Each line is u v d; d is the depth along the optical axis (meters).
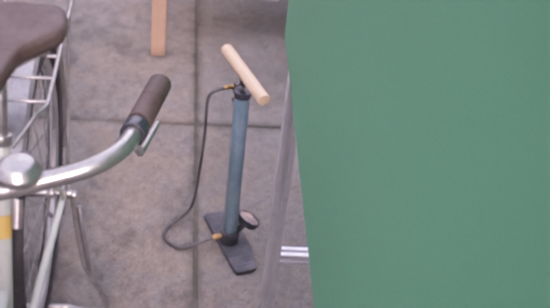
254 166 2.831
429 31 0.741
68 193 2.085
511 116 0.543
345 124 1.112
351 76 1.088
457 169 0.645
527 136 0.516
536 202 0.498
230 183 2.399
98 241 2.493
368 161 0.960
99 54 3.256
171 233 2.549
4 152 1.622
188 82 3.171
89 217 2.566
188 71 3.228
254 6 3.666
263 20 3.581
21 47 1.538
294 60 1.695
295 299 2.396
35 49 1.561
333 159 1.188
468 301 0.605
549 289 0.474
